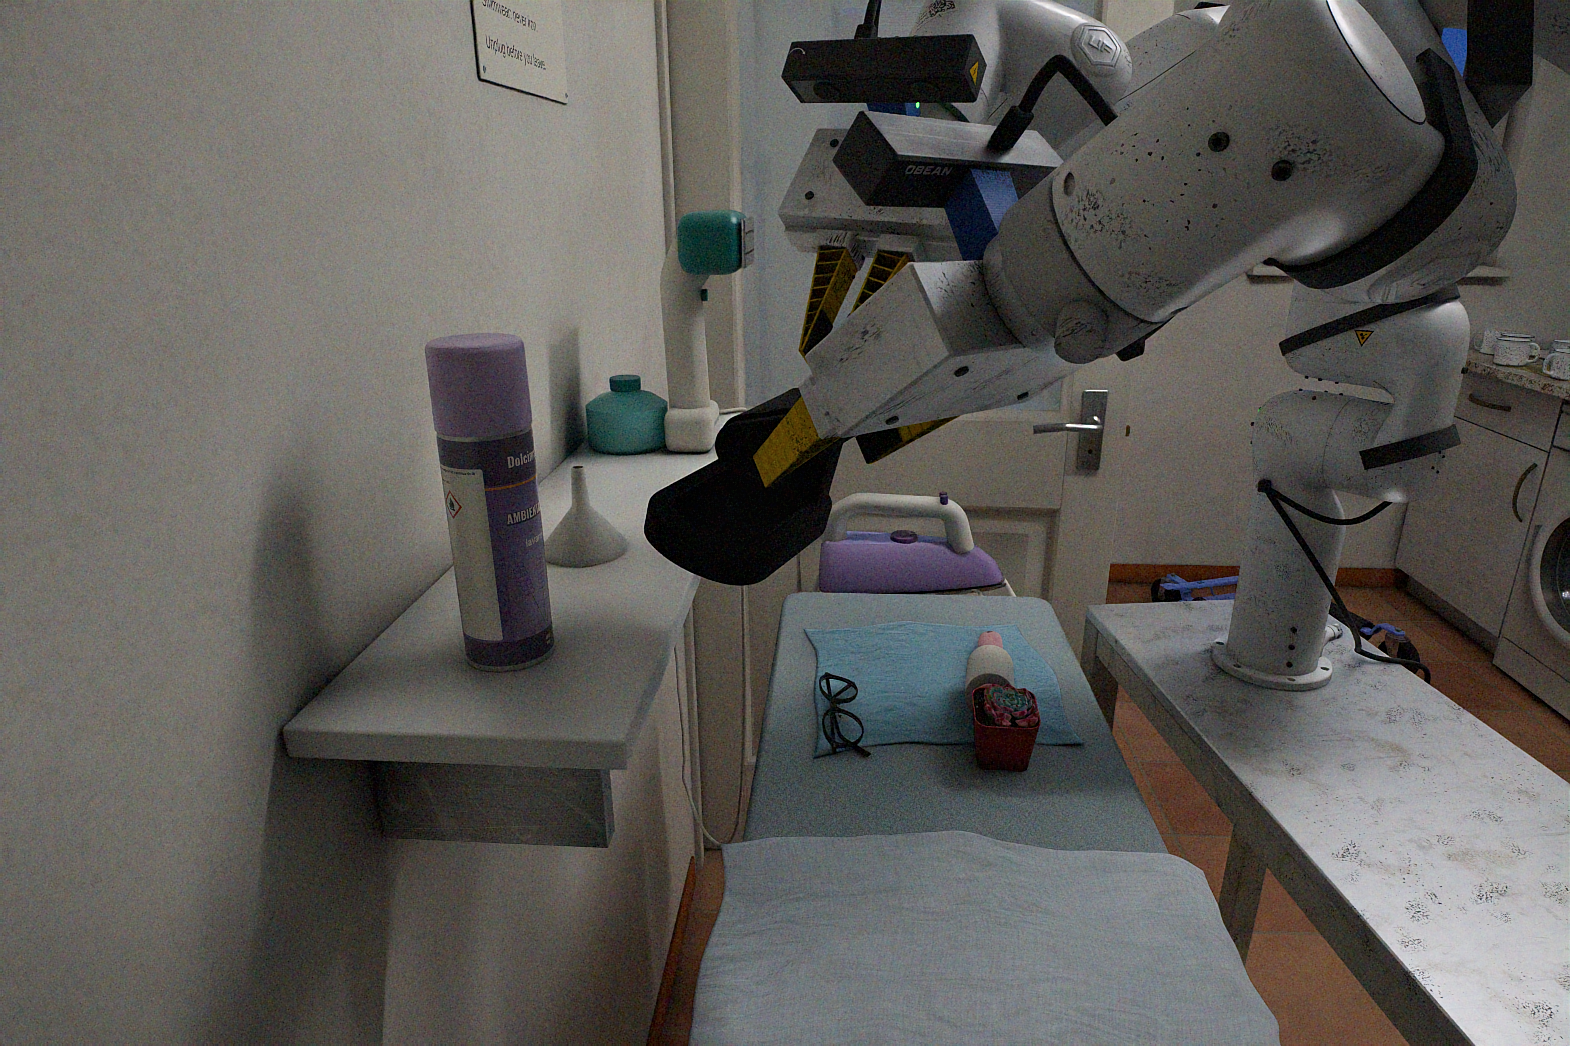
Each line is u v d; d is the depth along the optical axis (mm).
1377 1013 1670
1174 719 978
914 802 872
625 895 1384
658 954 1642
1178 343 3230
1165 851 806
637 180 1389
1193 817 2209
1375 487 888
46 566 368
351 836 606
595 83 1152
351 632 603
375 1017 638
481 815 631
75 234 379
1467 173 302
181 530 445
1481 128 323
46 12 361
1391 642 2804
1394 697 979
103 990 398
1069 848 809
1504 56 330
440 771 621
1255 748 893
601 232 1194
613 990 1317
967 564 1359
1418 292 354
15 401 353
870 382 389
